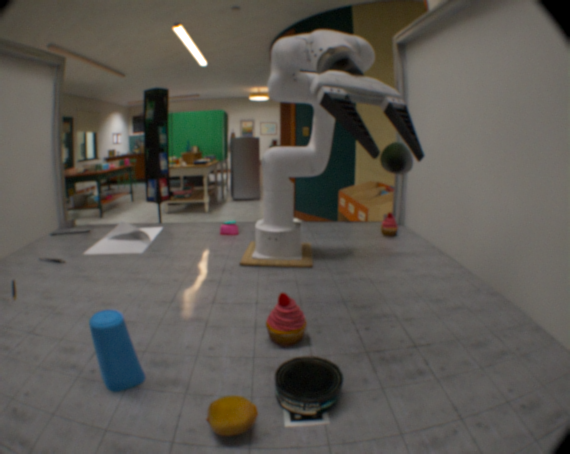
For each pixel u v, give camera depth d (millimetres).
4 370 330
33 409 279
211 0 2920
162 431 302
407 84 1064
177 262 833
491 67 552
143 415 322
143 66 5563
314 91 405
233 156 5598
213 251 922
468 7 560
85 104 7627
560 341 377
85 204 4872
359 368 423
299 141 4222
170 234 1093
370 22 2948
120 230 1046
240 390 384
